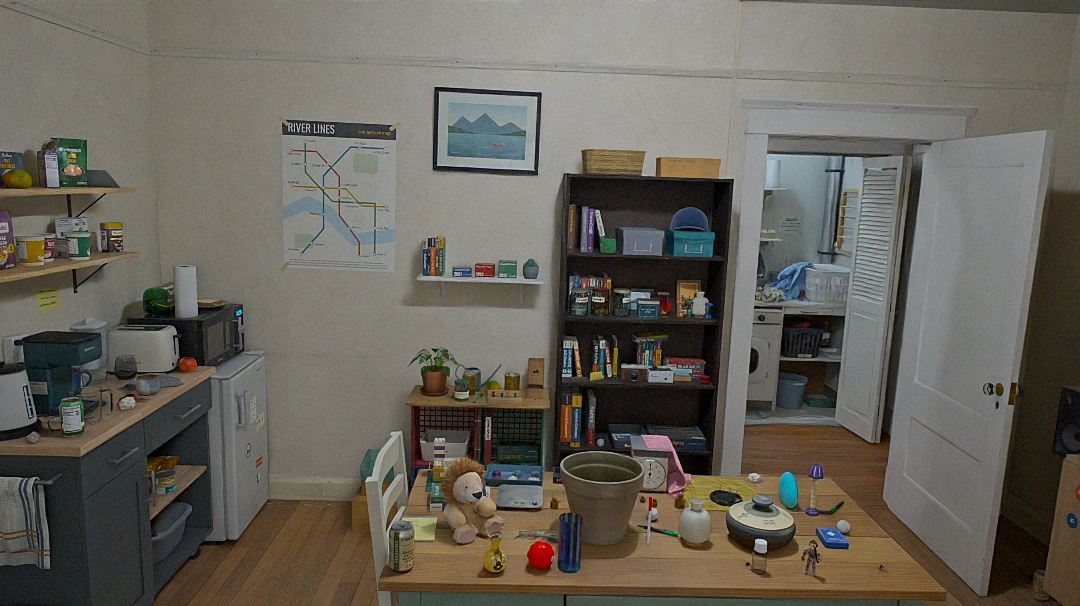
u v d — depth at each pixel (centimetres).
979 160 337.0
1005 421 312.2
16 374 234.7
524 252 385.2
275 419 397.2
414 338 391.5
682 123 376.1
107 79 329.2
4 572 237.8
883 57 373.0
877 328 514.4
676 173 350.7
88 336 258.3
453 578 190.8
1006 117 379.5
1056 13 371.4
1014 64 375.1
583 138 376.2
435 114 370.1
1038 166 296.1
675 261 383.3
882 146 523.9
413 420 364.5
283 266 383.2
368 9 363.2
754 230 384.3
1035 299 396.1
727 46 370.3
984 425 326.2
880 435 518.9
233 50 363.0
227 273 383.4
